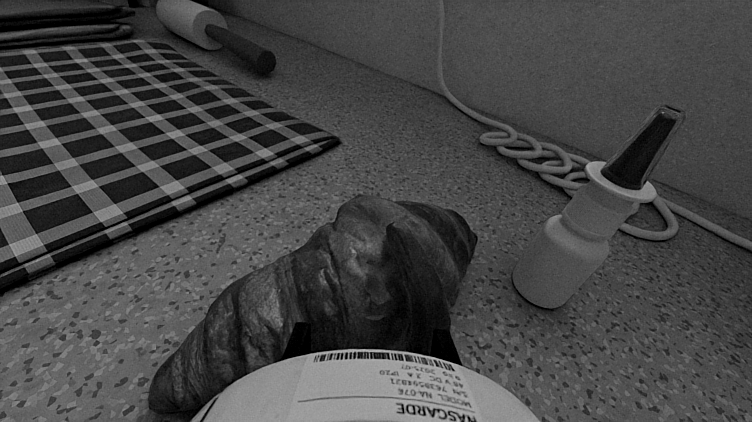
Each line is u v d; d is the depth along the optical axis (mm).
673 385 140
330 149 257
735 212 278
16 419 99
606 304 172
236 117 264
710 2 235
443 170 257
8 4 350
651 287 187
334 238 115
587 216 131
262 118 268
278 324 101
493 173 265
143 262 151
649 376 142
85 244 147
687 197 282
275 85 347
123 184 179
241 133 243
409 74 425
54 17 346
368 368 52
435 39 381
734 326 172
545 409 125
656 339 158
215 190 190
